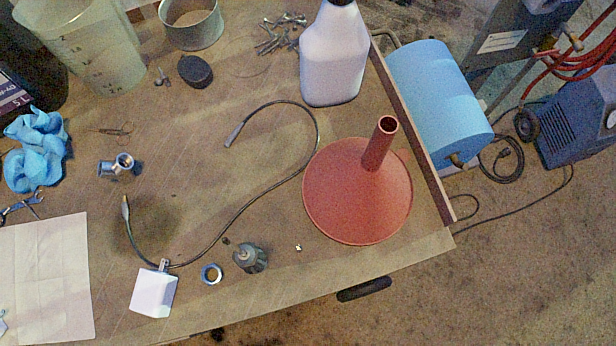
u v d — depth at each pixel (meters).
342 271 0.477
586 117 1.138
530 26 0.761
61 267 0.466
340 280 0.473
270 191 0.513
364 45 0.441
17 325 0.432
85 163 0.524
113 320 0.446
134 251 0.479
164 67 0.585
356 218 0.448
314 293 0.467
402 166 0.494
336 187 0.441
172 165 0.524
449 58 0.739
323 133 0.545
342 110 0.559
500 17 0.696
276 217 0.501
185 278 0.469
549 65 0.978
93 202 0.502
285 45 0.597
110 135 0.540
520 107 1.150
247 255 0.378
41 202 0.500
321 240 0.491
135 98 0.564
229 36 0.608
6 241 0.475
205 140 0.539
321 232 0.492
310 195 0.484
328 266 0.479
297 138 0.542
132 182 0.514
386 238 0.479
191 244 0.485
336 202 0.448
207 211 0.502
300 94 0.568
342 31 0.407
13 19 0.420
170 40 0.598
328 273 0.476
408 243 0.491
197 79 0.545
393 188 0.440
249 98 0.565
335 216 0.458
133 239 0.485
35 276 0.458
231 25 0.617
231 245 0.306
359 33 0.421
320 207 0.470
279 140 0.540
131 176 0.506
